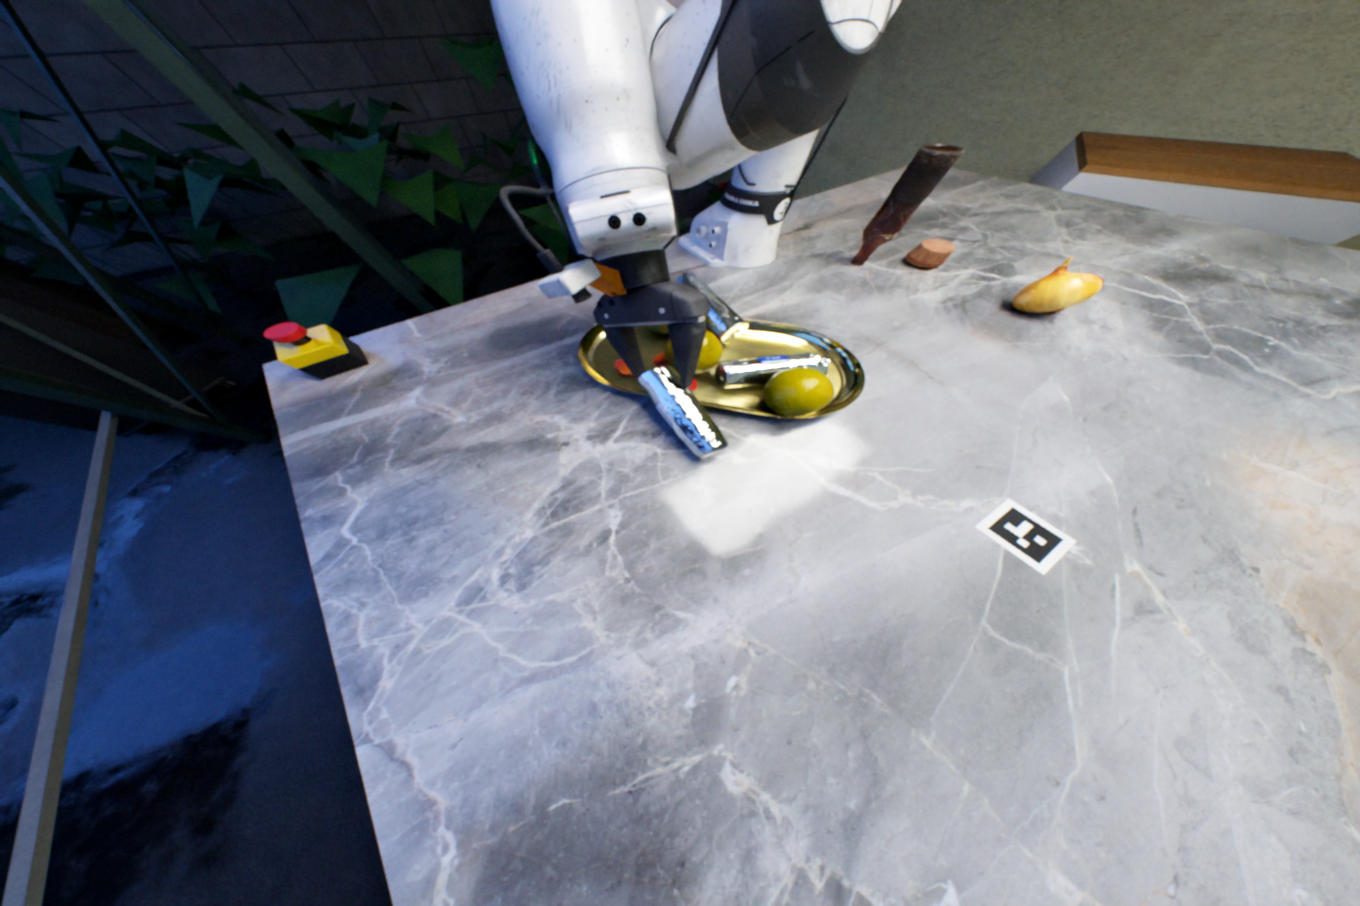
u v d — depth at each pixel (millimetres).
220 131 1367
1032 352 434
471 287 1888
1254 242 614
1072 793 195
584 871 179
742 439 354
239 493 1104
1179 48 1114
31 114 1109
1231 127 1138
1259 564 271
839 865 179
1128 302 501
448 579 271
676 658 237
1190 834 185
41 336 874
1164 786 196
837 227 676
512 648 242
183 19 1475
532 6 142
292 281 1151
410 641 245
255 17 1560
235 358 1530
